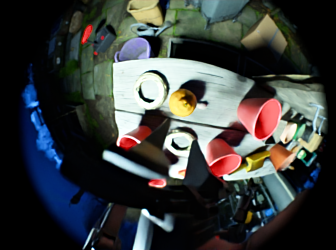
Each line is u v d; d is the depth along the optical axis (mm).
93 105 1295
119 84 230
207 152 236
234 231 75
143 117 266
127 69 206
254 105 129
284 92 88
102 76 1010
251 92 175
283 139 134
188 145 285
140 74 209
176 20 575
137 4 326
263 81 134
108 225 76
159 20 531
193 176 92
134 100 246
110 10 443
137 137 194
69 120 1380
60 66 868
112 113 1282
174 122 256
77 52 789
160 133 66
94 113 1380
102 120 1409
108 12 459
